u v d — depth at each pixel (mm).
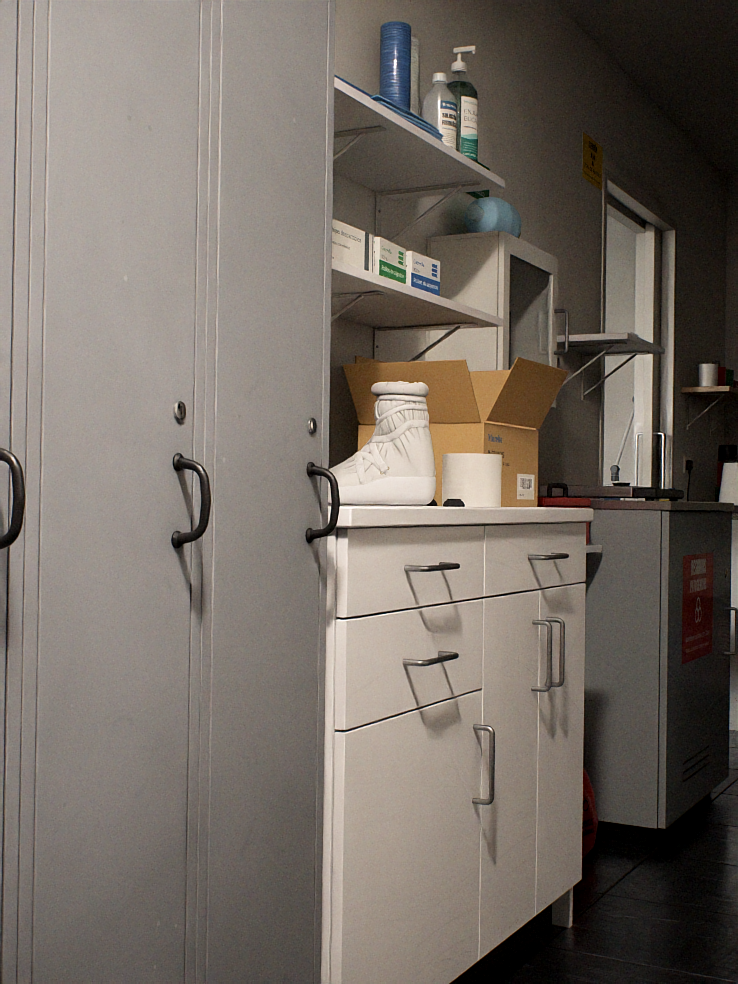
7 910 1238
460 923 2163
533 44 3762
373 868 1881
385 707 1911
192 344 1497
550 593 2540
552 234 3919
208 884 1536
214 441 1540
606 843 3404
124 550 1390
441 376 2452
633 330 6218
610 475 6262
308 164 1727
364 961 1859
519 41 3664
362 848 1850
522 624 2406
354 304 2411
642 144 4771
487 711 2259
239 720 1591
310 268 1734
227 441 1562
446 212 3232
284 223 1674
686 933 2696
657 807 3371
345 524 1791
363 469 2254
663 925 2745
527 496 2683
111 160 1365
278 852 1674
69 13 1305
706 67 4507
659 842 3422
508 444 2587
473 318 2717
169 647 1463
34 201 1263
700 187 5563
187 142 1485
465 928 2182
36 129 1264
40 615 1275
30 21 1255
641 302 5233
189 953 1502
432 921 2064
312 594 1746
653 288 5127
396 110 2411
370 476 2254
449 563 2067
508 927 2356
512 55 3617
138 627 1413
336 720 1808
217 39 1536
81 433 1327
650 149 4866
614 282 6268
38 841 1275
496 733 2297
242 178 1586
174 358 1466
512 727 2365
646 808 3381
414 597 1995
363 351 2848
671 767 3409
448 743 2113
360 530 1837
